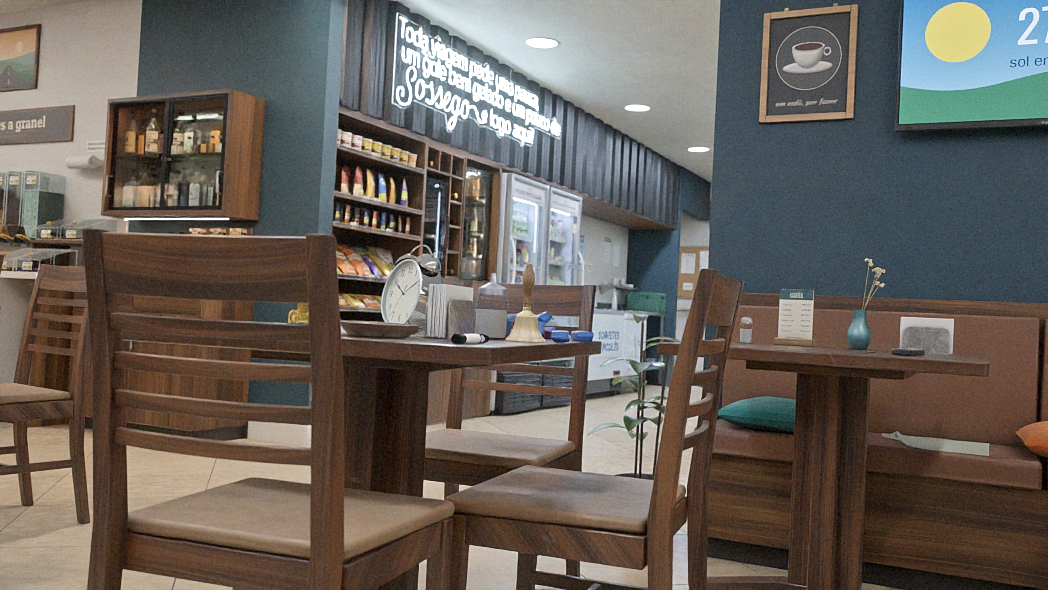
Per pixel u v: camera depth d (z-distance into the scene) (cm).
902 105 321.7
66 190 605.1
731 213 354.8
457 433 256.3
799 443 255.7
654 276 1137.2
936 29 317.9
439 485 417.1
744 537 303.6
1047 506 265.6
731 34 357.8
